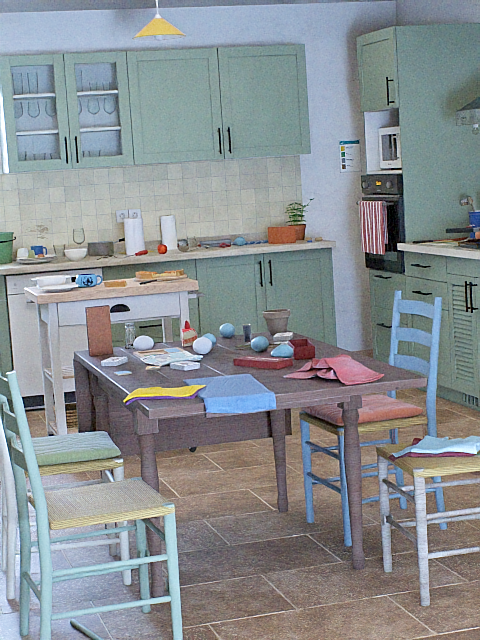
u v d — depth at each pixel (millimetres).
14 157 8293
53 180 8704
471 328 7256
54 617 3926
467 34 8031
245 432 5570
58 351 6528
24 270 8078
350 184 9292
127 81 8446
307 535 5187
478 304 7134
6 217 8642
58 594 4650
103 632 4239
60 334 8219
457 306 7405
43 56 8284
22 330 8151
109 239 8845
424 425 7106
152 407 3984
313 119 9171
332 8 9134
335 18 9147
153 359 4876
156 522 4481
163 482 6200
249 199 9089
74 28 8657
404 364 5328
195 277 8444
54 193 8714
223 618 4298
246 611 4351
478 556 4777
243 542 5141
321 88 9166
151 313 6639
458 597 4355
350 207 9308
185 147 8599
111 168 8804
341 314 9365
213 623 4257
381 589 4484
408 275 8013
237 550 5040
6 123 8260
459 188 8112
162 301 6649
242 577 4712
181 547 5127
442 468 4256
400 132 7978
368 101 8368
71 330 8236
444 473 4257
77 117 8379
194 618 4316
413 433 6923
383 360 8535
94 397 5286
